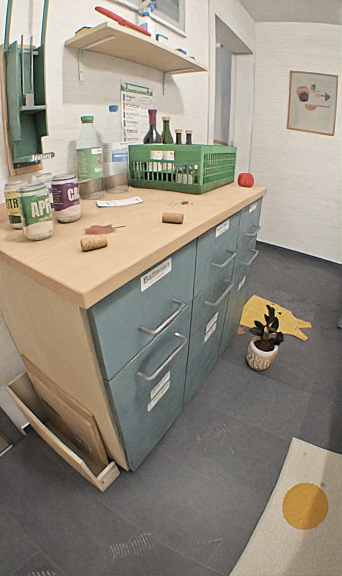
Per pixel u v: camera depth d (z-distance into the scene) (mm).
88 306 345
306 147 2005
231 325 1264
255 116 2133
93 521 642
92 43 576
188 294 661
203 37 1106
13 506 635
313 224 2299
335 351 1352
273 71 1801
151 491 763
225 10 1169
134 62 823
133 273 412
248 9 1369
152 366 610
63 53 582
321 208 2182
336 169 1932
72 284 346
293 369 1267
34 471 786
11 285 532
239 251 971
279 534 564
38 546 519
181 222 559
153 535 610
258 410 1068
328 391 1110
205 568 493
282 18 1401
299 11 1203
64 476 789
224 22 1194
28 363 757
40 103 558
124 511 688
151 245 461
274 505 667
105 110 819
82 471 672
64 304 399
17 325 651
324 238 2288
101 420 595
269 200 2466
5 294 596
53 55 560
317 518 584
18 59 467
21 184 517
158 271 499
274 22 1506
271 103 1981
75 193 563
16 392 809
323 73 1545
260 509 668
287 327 1569
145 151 858
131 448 671
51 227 498
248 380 1229
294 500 671
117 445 643
